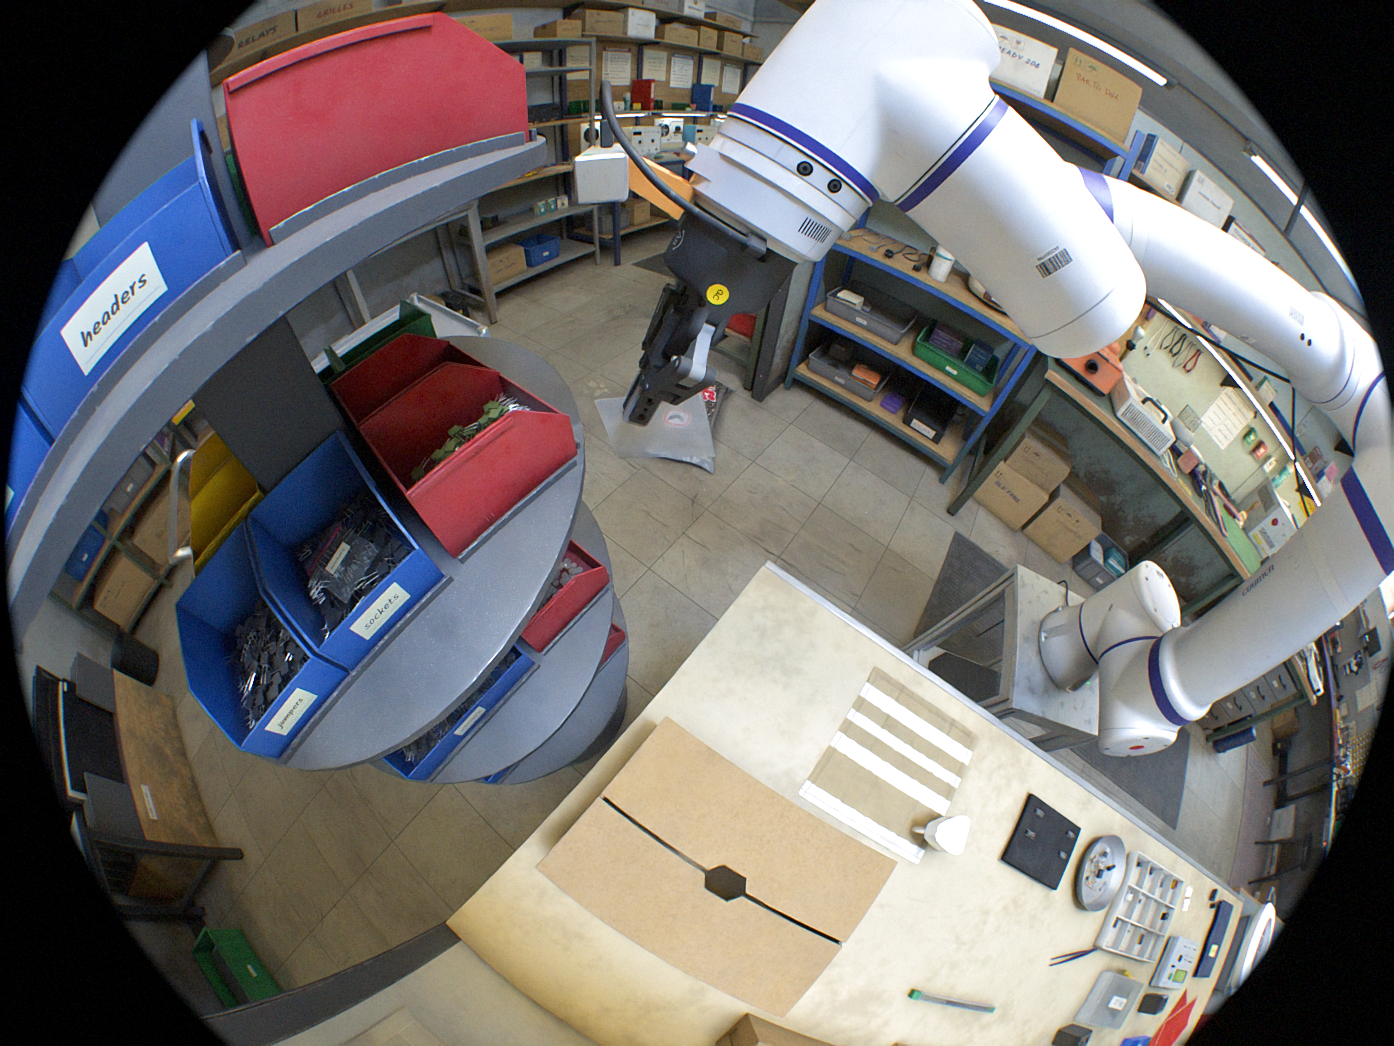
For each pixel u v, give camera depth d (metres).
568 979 0.267
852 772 0.427
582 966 0.280
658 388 0.257
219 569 0.188
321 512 0.273
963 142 0.108
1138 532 1.469
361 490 0.304
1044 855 0.338
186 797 0.534
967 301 1.175
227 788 0.703
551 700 0.486
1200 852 0.668
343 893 0.676
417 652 0.254
